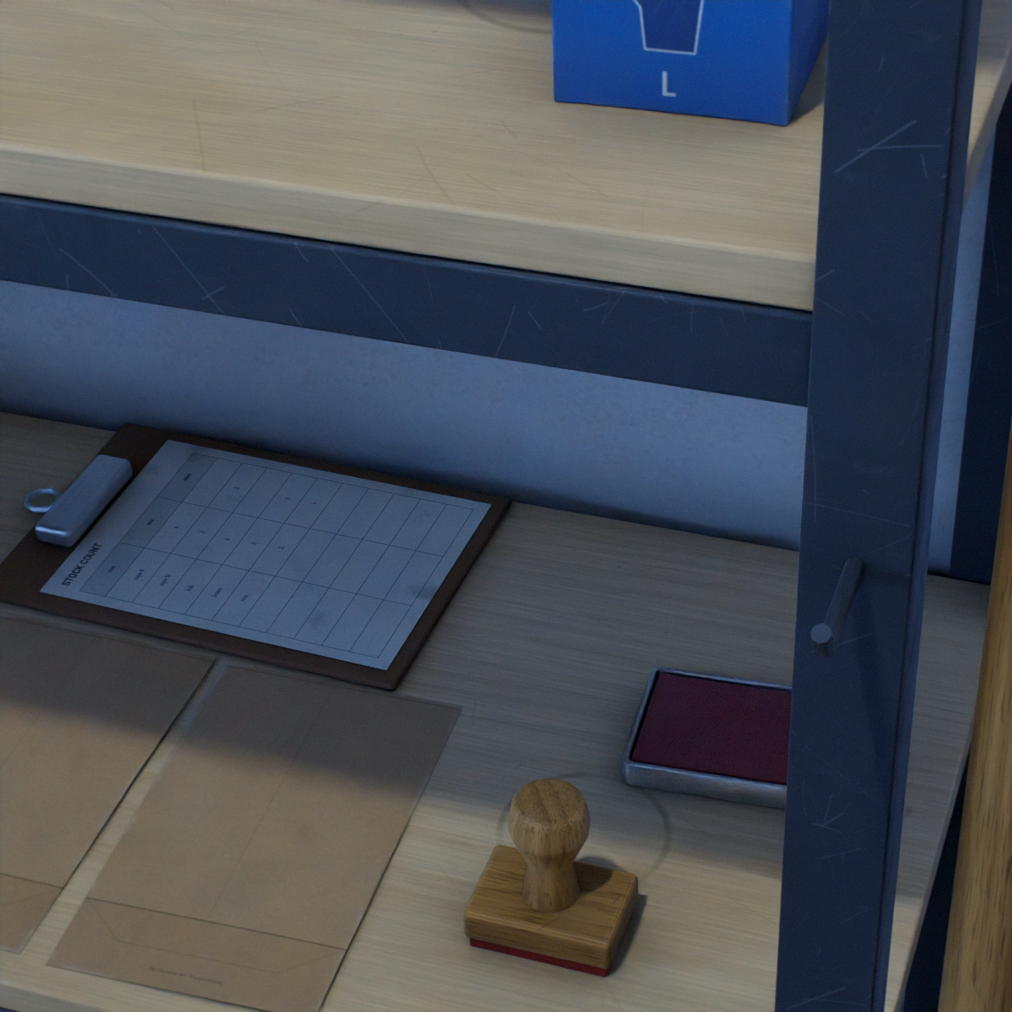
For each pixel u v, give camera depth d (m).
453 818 1.036
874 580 0.690
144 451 1.266
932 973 1.332
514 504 1.222
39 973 0.971
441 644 1.133
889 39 0.588
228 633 1.138
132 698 1.106
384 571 1.173
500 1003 0.950
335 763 1.066
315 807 1.043
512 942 0.961
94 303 1.262
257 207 0.689
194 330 1.250
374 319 0.698
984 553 1.147
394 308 0.694
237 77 0.738
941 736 1.068
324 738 1.080
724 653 1.120
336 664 1.118
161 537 1.202
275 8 0.778
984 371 1.086
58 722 1.095
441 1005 0.950
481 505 1.215
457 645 1.132
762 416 1.161
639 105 0.709
